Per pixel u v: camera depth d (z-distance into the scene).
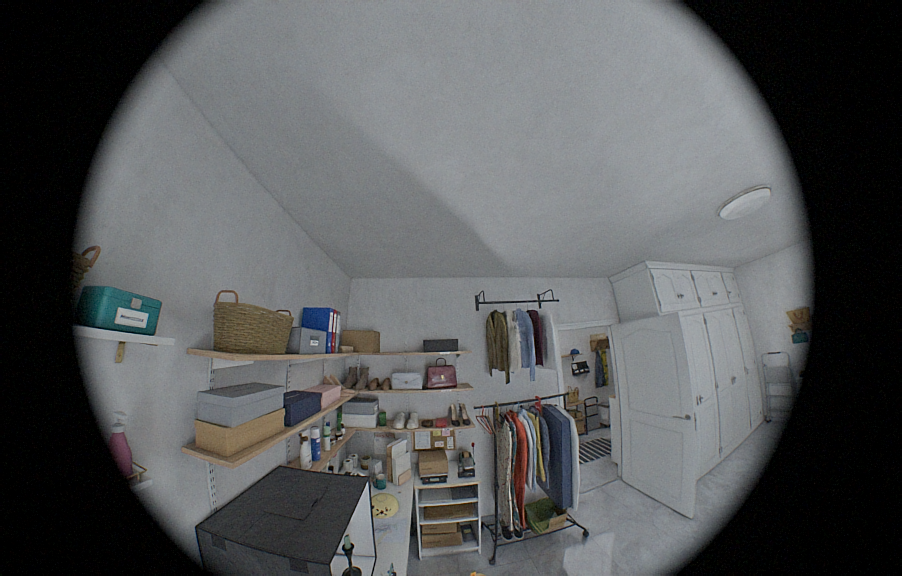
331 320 1.219
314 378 1.313
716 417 1.363
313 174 0.813
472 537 1.244
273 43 0.319
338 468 1.431
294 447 0.946
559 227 1.324
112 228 0.235
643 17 0.245
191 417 0.421
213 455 0.372
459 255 1.748
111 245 0.237
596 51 0.364
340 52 0.388
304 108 0.524
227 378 0.607
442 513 1.297
